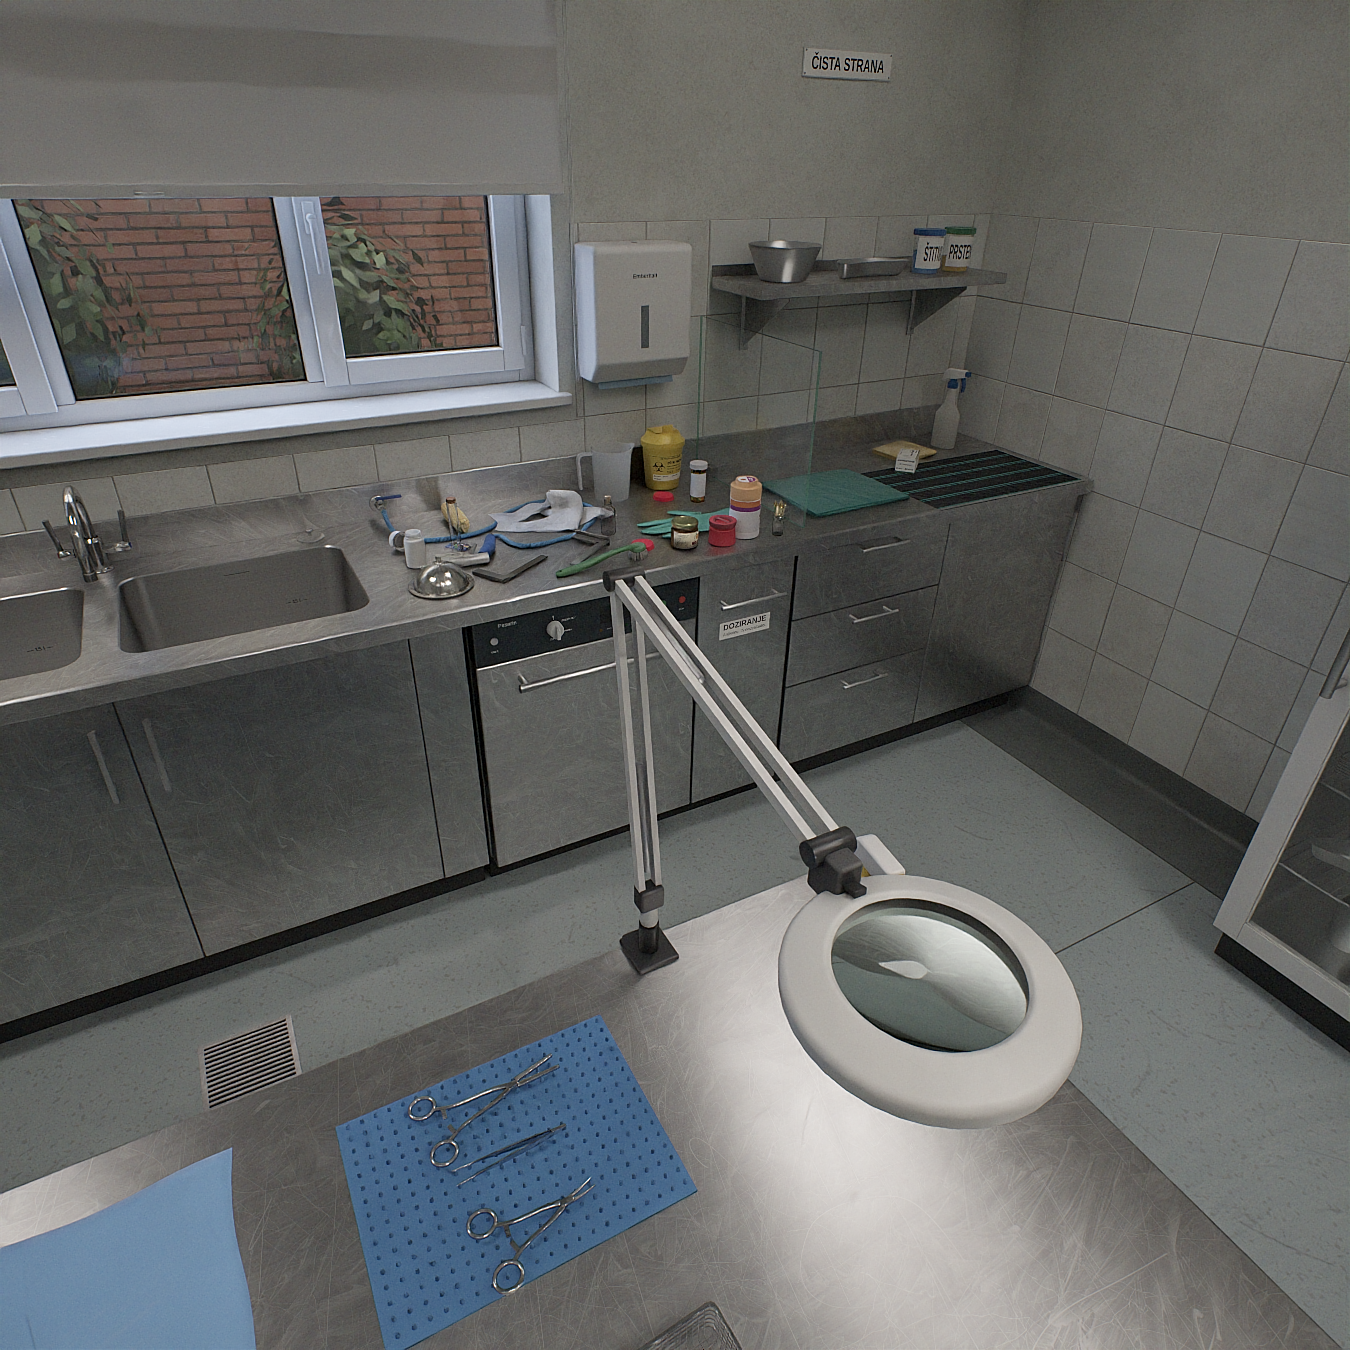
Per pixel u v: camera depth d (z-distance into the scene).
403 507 2.410
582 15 2.088
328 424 2.204
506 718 2.163
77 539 1.843
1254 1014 2.130
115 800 1.764
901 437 3.147
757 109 2.385
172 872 1.943
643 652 0.947
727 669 2.439
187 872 1.960
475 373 2.525
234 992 2.145
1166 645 2.706
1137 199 2.474
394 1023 2.076
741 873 2.521
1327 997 1.998
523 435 2.490
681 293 2.373
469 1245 0.815
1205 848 2.639
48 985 1.927
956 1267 0.807
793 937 0.634
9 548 2.021
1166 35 2.309
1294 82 2.086
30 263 1.962
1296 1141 1.857
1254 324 2.280
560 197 2.250
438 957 2.246
